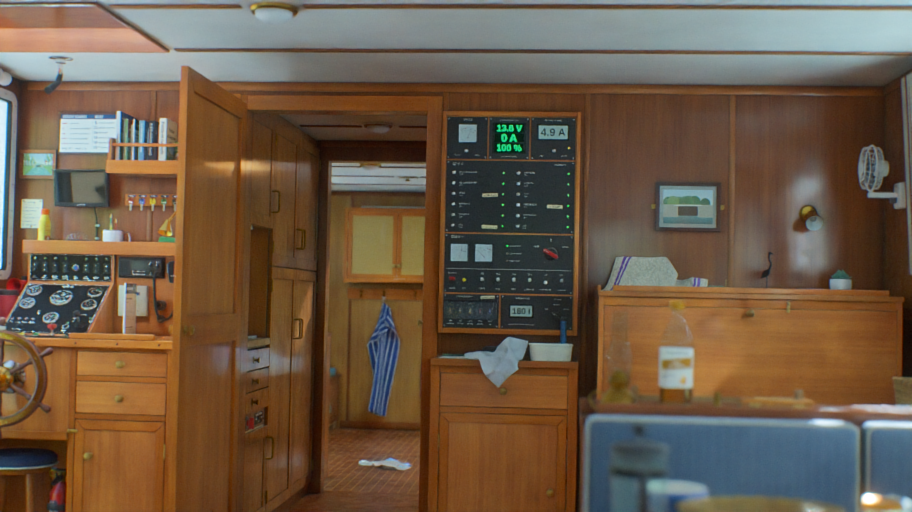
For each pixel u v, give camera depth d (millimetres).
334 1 3492
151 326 4714
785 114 4674
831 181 4649
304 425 6379
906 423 2606
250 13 3664
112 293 4704
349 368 9809
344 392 9809
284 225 5812
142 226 4870
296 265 6081
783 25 3667
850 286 4470
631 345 4270
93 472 4254
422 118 5763
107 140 4886
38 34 4276
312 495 6502
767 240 4660
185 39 4062
